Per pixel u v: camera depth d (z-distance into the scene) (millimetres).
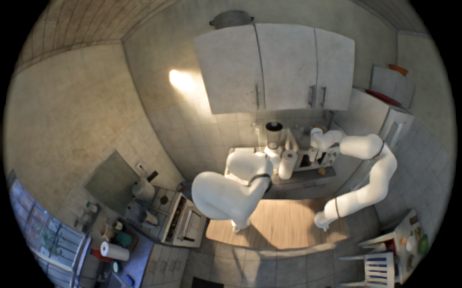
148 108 1125
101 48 341
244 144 1269
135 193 703
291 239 435
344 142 297
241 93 629
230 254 909
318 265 460
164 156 1514
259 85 582
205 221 1290
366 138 194
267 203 695
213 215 268
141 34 548
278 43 405
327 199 551
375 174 131
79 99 306
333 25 313
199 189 251
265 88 586
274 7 387
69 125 243
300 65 453
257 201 217
